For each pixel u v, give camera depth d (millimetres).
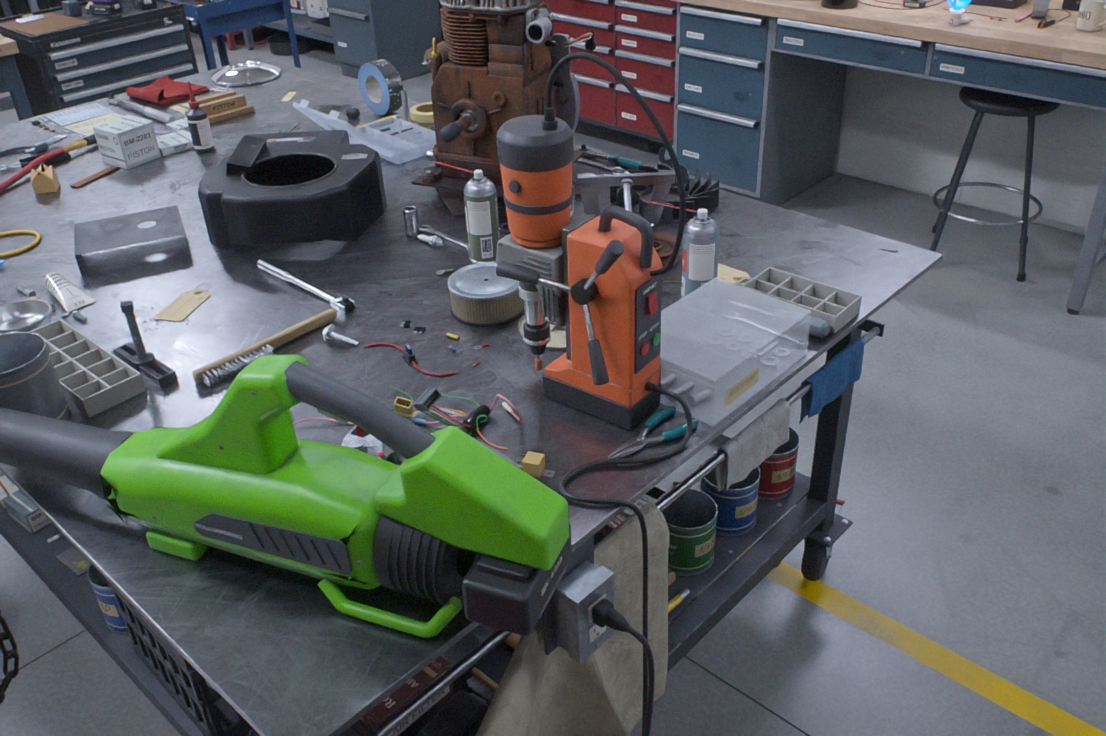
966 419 2992
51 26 3938
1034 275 3734
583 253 1398
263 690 1120
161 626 1208
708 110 4173
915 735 2074
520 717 1332
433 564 1124
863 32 3543
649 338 1454
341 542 1144
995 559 2494
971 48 3315
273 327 1817
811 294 1818
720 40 3999
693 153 4335
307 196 2015
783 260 1961
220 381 1669
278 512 1168
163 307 1899
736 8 3847
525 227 1441
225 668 1149
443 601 1156
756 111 4023
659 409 1550
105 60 3999
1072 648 2249
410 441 1090
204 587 1261
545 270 1461
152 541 1312
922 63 3470
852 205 4335
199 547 1298
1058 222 4037
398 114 2770
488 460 1100
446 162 2266
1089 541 2534
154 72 4151
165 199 2354
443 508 1088
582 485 1402
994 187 4158
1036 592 2395
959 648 2262
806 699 2161
